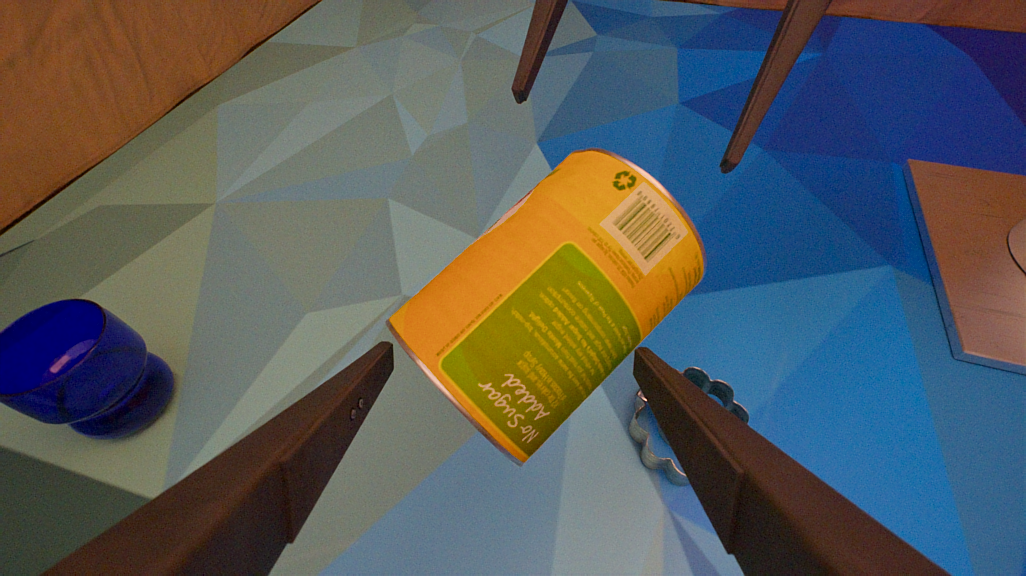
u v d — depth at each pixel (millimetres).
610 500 352
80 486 372
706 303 459
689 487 355
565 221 160
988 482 350
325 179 600
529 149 623
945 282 447
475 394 146
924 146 597
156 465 380
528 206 172
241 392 418
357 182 594
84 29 590
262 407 408
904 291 460
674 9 872
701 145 615
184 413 408
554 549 333
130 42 645
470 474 367
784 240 507
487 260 162
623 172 164
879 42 768
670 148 614
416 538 341
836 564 66
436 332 152
